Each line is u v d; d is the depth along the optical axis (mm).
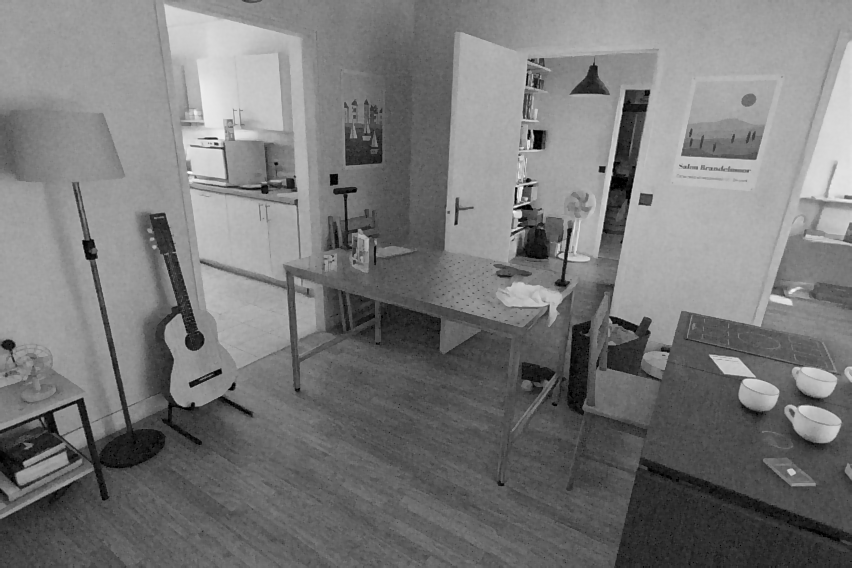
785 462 1147
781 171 2665
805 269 4802
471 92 2761
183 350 2254
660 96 2889
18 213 1818
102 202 2060
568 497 2001
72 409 2132
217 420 2431
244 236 4454
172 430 2340
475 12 3371
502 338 3518
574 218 5607
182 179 2333
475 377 2948
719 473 1114
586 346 2443
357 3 3108
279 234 4165
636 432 1820
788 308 4374
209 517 1834
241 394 2671
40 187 1860
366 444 2289
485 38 3382
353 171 3421
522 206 6100
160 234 2175
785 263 4880
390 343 3370
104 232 2092
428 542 1758
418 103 3824
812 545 977
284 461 2153
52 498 1890
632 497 1173
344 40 3078
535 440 2364
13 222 1811
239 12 2411
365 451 2239
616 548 1762
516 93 3216
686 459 1158
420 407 2609
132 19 2011
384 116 3589
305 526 1809
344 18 3038
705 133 2812
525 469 2158
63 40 1825
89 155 1663
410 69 3747
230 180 4488
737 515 1044
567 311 2475
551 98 5714
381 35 3373
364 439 2325
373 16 3262
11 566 1606
